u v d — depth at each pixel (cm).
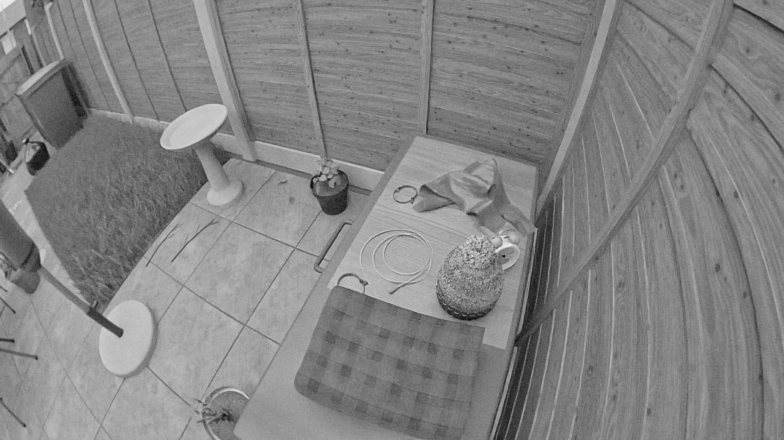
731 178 22.2
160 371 106.2
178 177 178.9
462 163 108.2
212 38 130.8
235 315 128.1
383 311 62.9
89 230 147.7
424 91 121.3
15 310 103.8
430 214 93.1
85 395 87.9
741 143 20.6
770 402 8.9
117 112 240.5
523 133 119.4
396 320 62.0
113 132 220.1
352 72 127.6
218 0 116.5
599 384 41.2
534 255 131.4
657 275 35.6
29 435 55.2
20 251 51.8
